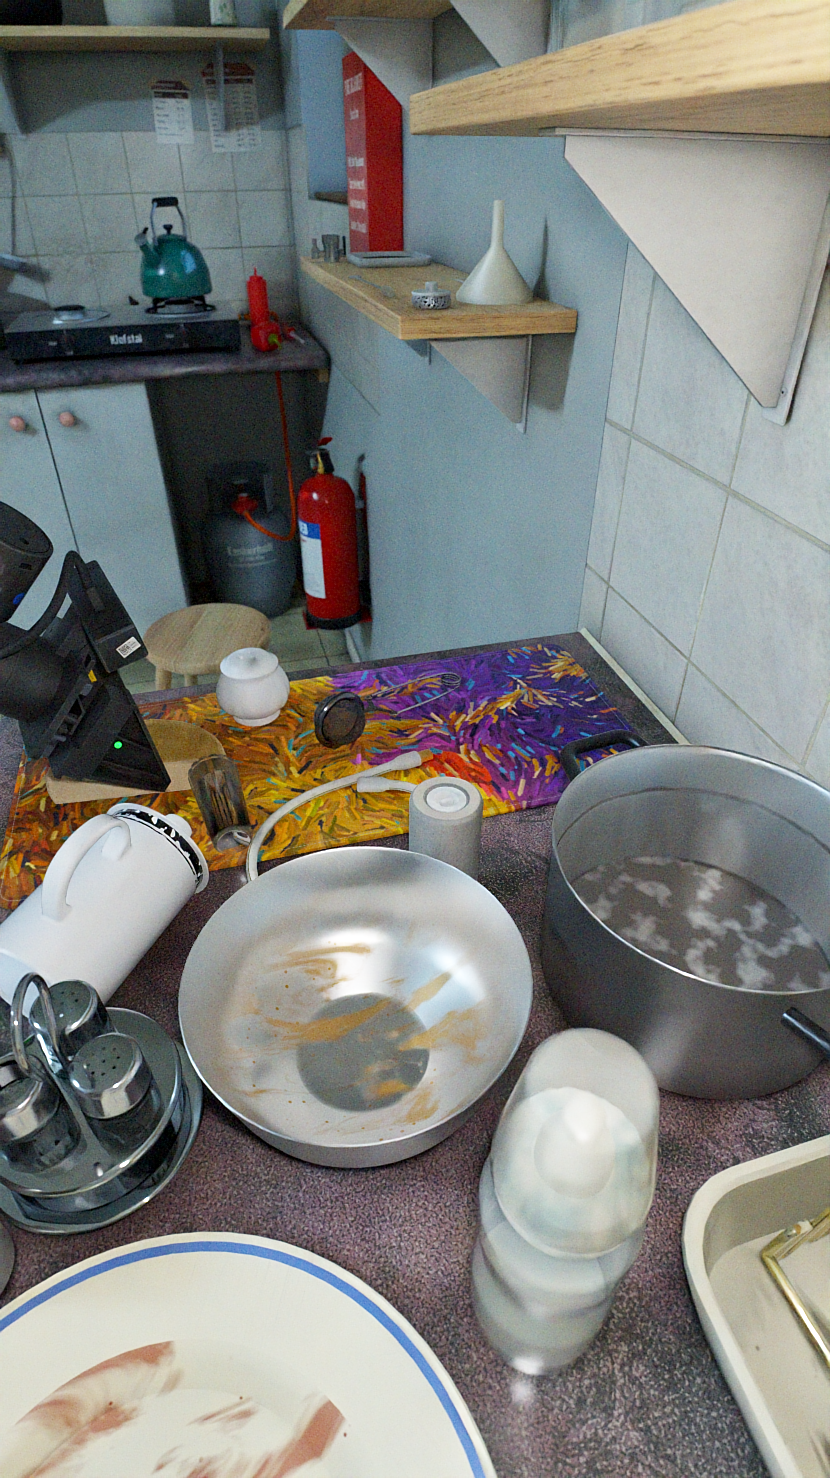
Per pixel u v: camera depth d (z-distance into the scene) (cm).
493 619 113.3
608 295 68.5
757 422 52.7
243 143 222.6
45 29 177.4
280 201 233.5
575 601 85.5
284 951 47.0
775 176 41.5
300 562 304.1
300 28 103.3
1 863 55.7
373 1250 36.0
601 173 39.3
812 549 49.7
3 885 54.0
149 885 46.4
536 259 81.0
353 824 59.1
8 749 67.2
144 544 227.1
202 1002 40.8
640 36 23.0
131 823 48.3
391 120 116.3
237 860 56.1
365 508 194.4
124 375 197.6
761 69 18.7
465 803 47.5
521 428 91.2
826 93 19.6
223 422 266.6
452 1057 42.9
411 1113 40.4
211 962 42.3
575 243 72.5
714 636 61.6
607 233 66.9
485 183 90.5
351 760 65.4
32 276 227.8
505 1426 30.7
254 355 207.0
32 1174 34.3
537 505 91.3
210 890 54.2
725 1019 37.1
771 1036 37.7
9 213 217.5
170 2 187.5
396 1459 28.5
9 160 210.6
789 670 53.7
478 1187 38.3
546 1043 44.7
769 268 44.4
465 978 45.8
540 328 74.1
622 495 72.2
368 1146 32.7
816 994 35.8
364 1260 35.7
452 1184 38.5
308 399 264.5
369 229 124.2
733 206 41.9
